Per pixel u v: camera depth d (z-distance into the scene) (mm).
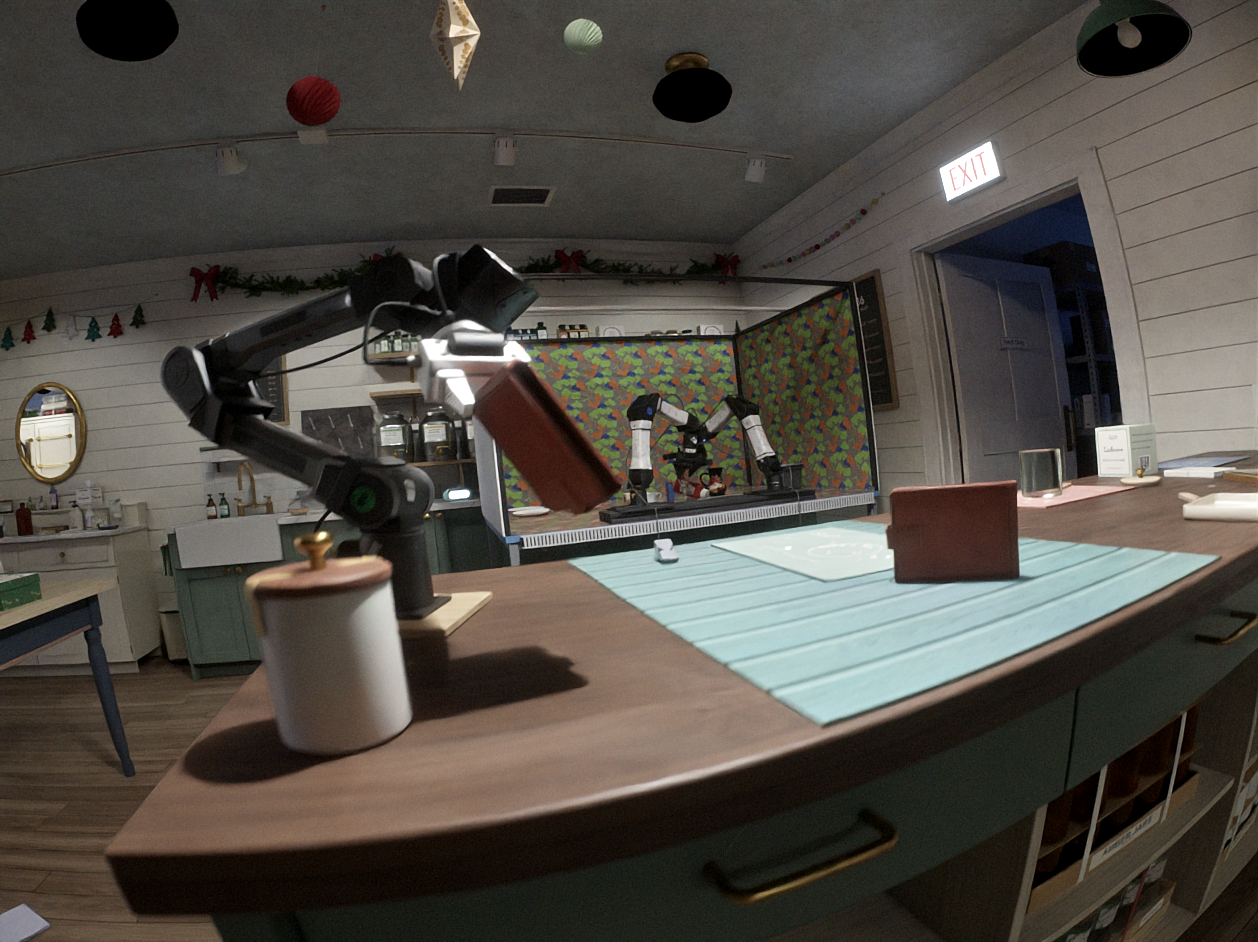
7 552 2446
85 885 984
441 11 1205
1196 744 605
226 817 201
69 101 1491
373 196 2858
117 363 3051
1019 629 346
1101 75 1095
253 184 2479
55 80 1357
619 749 267
